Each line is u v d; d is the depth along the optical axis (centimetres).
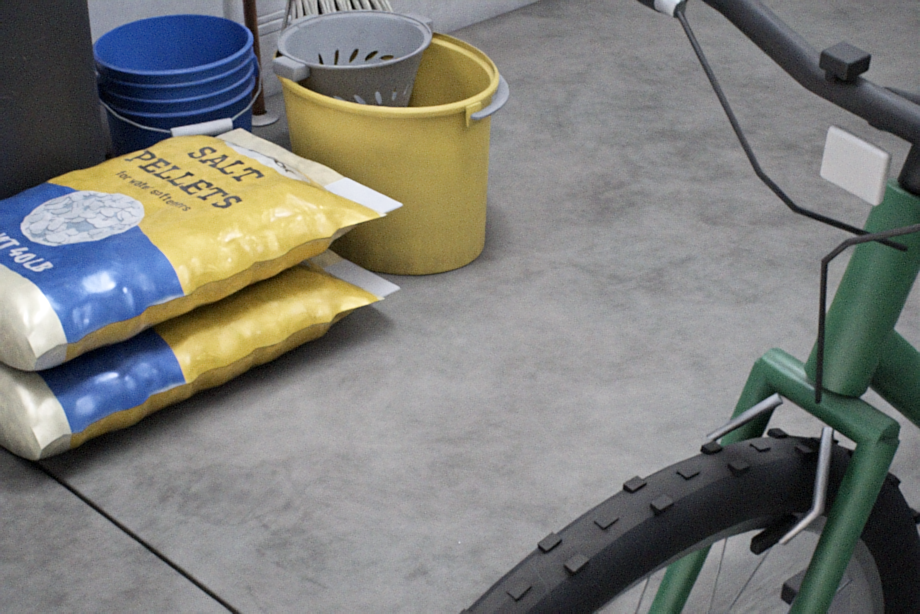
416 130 273.2
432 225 281.6
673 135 325.4
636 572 117.6
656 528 118.2
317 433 250.2
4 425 244.0
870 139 321.4
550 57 356.7
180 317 253.9
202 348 252.2
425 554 227.0
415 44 292.9
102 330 239.2
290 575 224.4
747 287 279.5
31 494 240.4
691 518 119.7
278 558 227.3
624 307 275.7
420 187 278.0
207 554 228.5
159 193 257.5
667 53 356.4
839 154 117.8
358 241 285.8
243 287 254.4
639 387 257.1
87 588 223.6
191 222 250.2
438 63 296.4
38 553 229.8
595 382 258.6
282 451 246.8
